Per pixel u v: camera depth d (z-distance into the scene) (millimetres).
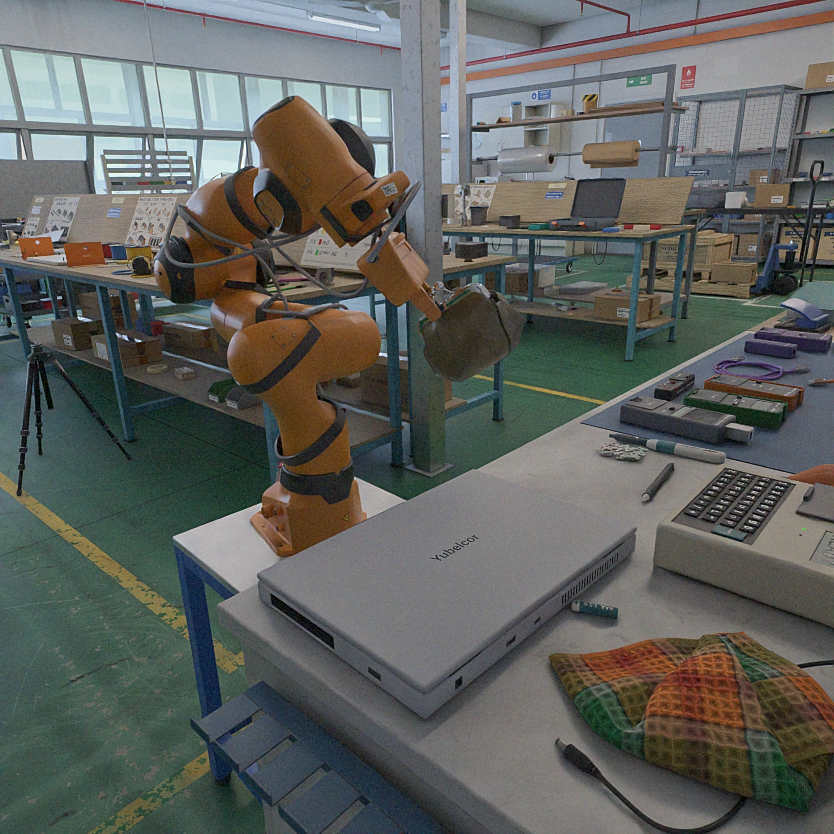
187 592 1186
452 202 2441
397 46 10918
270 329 972
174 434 3260
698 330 5074
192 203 1089
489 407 3510
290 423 1032
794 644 596
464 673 543
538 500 795
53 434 3310
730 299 6248
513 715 525
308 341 983
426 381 2601
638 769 476
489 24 9033
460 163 5756
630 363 4249
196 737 1465
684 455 989
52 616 1898
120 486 2708
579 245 10202
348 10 7408
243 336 961
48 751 1446
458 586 631
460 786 469
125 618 1876
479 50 10662
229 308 1147
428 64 2241
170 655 1722
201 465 2887
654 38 8868
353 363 1049
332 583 642
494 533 724
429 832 486
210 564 1081
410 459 2883
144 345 3857
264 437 3186
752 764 448
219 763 1324
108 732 1488
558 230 4433
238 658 1702
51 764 1413
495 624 576
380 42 10569
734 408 1108
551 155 5301
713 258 6568
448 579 643
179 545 1154
